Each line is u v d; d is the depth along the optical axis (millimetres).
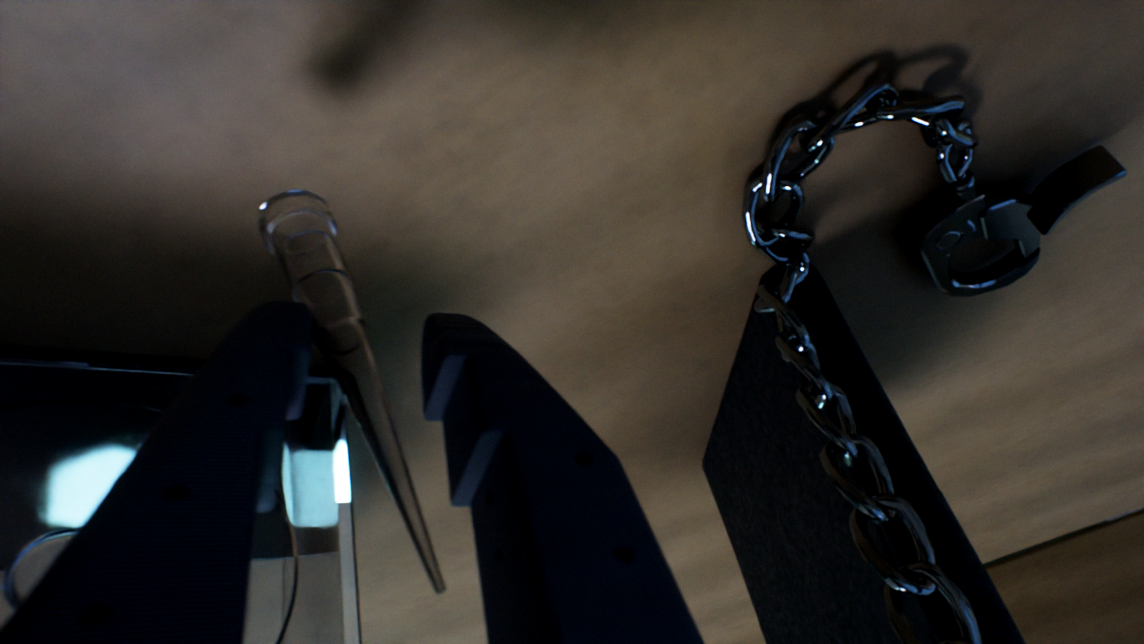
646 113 122
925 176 148
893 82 128
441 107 113
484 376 80
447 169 121
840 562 145
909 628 109
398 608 249
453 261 137
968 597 118
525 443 75
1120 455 286
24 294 122
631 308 158
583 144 123
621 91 118
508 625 71
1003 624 116
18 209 111
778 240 152
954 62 128
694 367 180
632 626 65
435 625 268
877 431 135
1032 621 595
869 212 152
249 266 128
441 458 186
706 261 152
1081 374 228
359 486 188
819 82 125
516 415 77
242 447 66
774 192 132
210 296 131
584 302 153
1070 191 149
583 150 124
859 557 137
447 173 122
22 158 105
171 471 62
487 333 86
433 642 280
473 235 133
